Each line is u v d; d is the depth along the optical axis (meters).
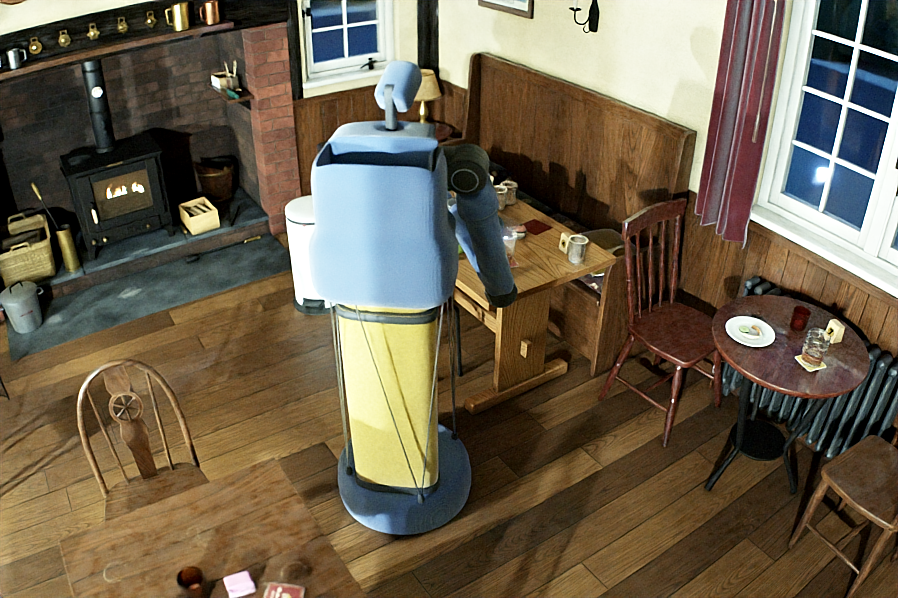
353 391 2.469
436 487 2.717
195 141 4.970
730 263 3.253
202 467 3.041
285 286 4.307
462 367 3.662
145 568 1.730
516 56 4.102
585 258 3.110
